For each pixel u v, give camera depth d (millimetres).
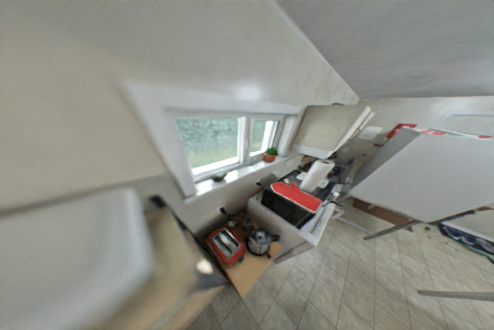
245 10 275
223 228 743
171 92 261
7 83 154
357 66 664
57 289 117
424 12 312
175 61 246
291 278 1153
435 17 325
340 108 657
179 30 225
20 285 119
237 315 929
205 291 399
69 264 136
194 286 208
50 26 152
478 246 1539
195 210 602
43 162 208
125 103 233
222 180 586
